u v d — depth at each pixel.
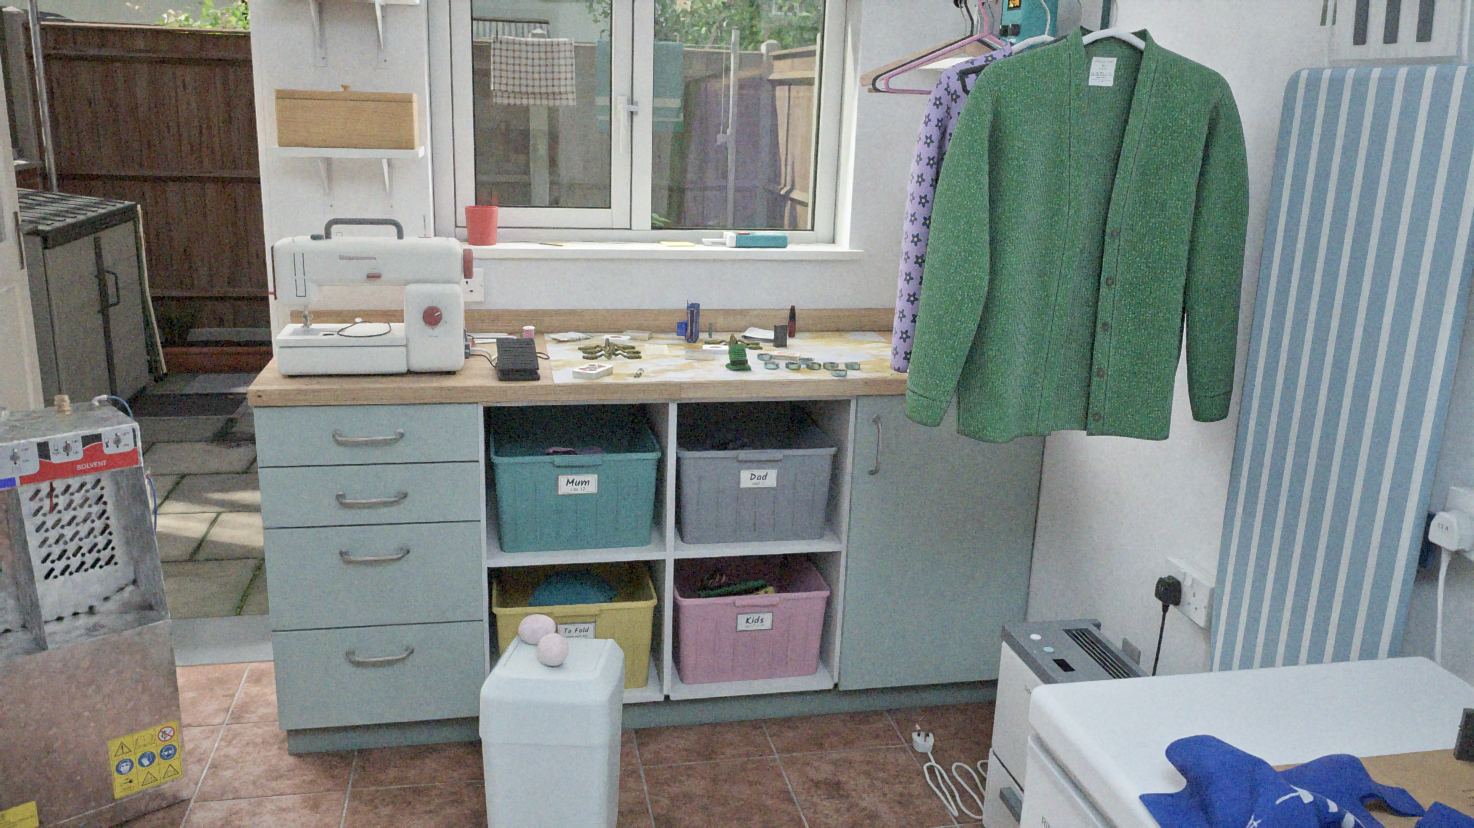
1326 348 1.700
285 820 2.425
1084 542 2.597
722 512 2.705
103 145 6.191
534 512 2.609
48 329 4.541
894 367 2.098
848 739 2.815
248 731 2.755
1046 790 1.333
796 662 2.854
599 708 2.094
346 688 2.578
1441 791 1.161
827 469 2.720
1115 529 2.465
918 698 2.971
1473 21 1.534
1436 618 1.618
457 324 2.490
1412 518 1.550
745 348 2.892
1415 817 1.115
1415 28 1.527
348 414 2.417
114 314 5.227
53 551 2.411
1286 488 1.798
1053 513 2.740
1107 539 2.498
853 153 3.065
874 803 2.559
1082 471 2.599
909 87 3.043
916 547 2.773
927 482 2.732
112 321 5.207
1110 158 1.878
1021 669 2.238
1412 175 1.529
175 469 4.608
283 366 2.432
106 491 2.482
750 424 3.121
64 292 4.629
